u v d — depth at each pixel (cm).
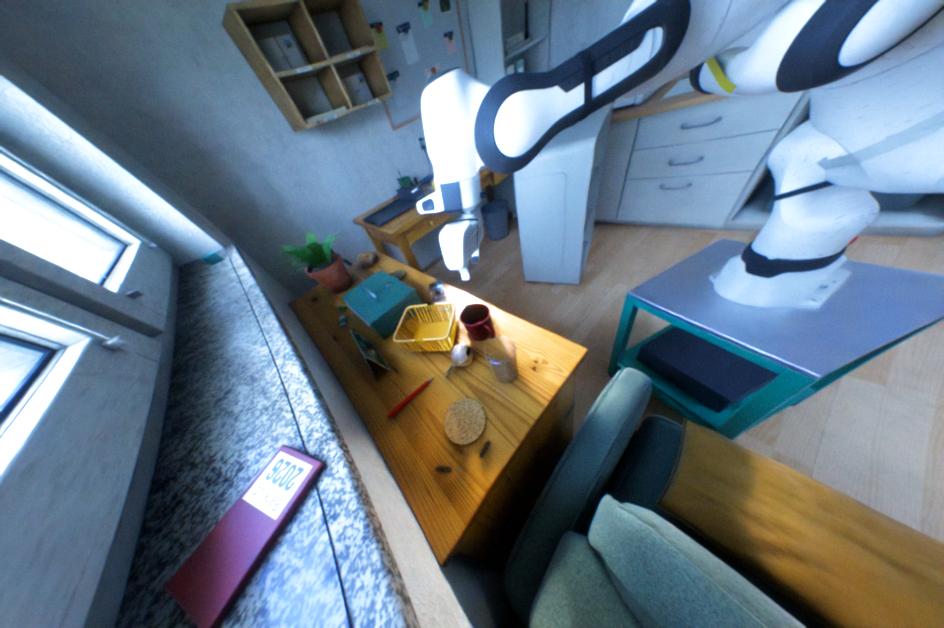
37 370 36.3
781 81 39.0
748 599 32.7
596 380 124.8
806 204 60.4
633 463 68.1
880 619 45.6
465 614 38.3
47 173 81.4
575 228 142.6
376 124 175.7
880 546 48.7
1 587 21.2
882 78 43.7
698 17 34.4
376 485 40.6
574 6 198.1
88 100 115.9
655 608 32.7
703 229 178.7
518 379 56.9
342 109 142.9
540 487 79.0
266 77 129.4
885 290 69.3
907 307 65.9
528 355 60.6
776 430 99.7
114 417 33.6
